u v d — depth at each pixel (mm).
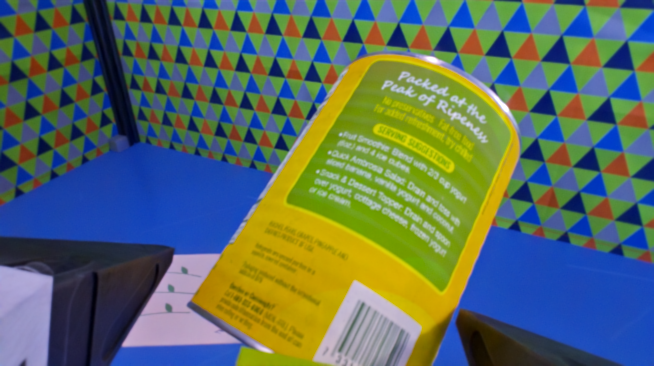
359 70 152
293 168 137
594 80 360
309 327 107
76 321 74
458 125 133
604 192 396
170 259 125
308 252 115
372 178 123
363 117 135
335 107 145
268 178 551
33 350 61
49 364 66
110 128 618
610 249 418
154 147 632
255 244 123
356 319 109
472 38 386
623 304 363
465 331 125
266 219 127
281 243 119
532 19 359
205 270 403
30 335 59
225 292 117
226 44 502
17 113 500
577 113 376
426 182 125
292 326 107
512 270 400
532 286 382
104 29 557
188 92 562
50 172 551
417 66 141
